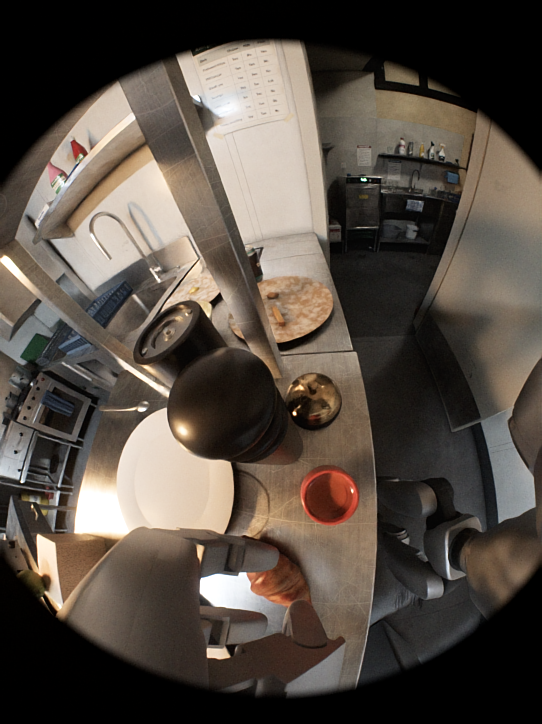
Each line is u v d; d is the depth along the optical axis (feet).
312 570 0.449
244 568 0.240
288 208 2.074
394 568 0.852
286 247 2.134
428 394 3.259
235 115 0.903
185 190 0.245
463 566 0.348
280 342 1.131
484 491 1.769
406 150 3.383
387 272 5.933
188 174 0.216
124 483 0.751
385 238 6.520
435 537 0.632
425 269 5.695
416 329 4.146
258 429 0.203
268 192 1.871
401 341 4.154
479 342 1.924
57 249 1.945
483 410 1.852
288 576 0.390
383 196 4.686
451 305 2.497
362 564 0.420
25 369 3.071
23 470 2.037
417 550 0.890
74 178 0.737
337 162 4.721
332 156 4.516
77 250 2.157
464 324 2.233
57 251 1.984
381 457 2.904
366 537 0.481
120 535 0.596
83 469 3.990
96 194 1.386
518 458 1.238
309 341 1.150
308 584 0.415
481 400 1.913
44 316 3.714
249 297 0.514
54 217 1.094
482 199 0.984
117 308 2.693
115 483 0.793
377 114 2.407
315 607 0.345
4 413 2.115
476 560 0.274
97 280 2.956
